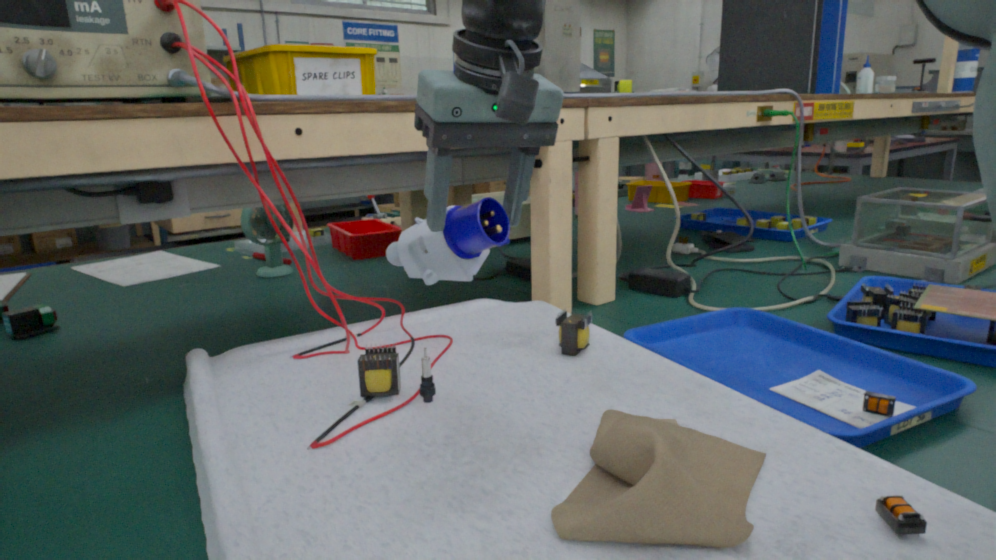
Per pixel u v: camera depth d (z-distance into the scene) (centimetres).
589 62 847.0
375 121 79.5
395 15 657.1
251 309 116.6
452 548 46.7
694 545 46.5
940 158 624.0
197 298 124.5
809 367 84.3
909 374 78.6
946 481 59.0
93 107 60.7
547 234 103.0
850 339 93.1
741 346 92.1
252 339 101.1
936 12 21.1
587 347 84.4
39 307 106.2
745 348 91.3
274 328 105.9
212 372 79.7
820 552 45.4
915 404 73.4
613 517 45.5
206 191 88.1
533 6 47.6
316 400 71.3
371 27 646.7
